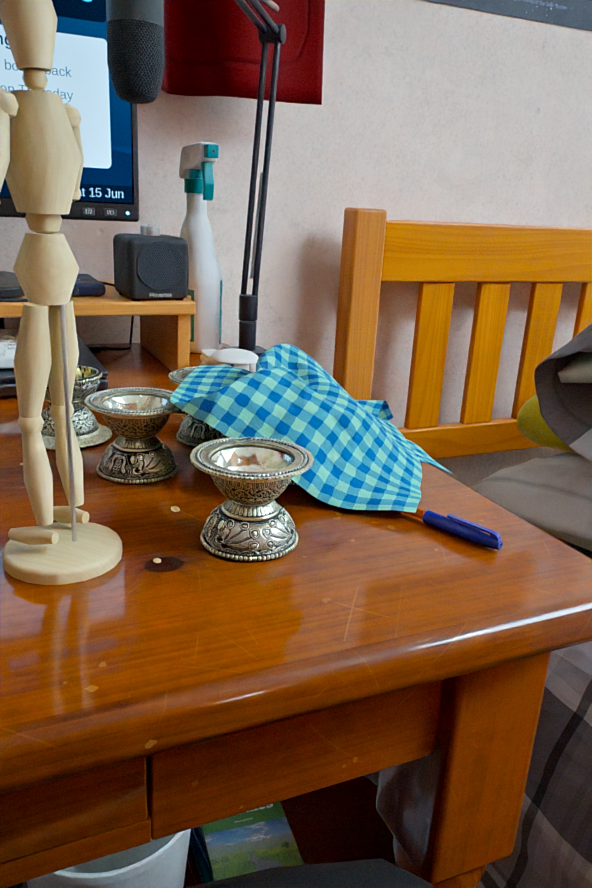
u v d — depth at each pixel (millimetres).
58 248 369
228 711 328
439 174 1222
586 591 427
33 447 394
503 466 1496
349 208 1111
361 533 486
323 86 1096
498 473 992
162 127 1022
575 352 840
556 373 912
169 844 826
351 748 436
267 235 1134
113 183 842
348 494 525
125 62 610
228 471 419
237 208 1101
